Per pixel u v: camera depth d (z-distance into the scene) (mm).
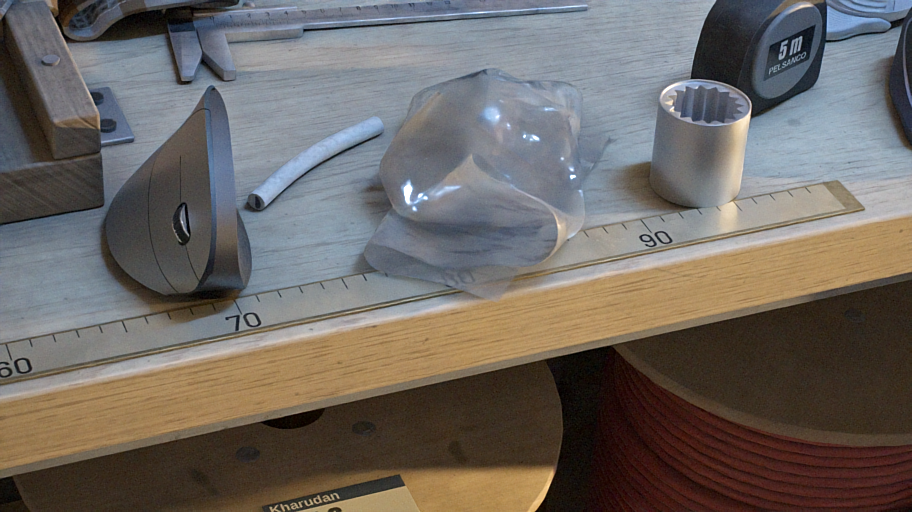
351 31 1062
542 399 1443
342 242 906
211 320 852
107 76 1011
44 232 899
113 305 859
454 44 1058
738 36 983
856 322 1540
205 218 835
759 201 950
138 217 873
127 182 911
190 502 1335
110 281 873
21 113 923
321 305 865
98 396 824
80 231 901
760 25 978
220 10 1059
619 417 1630
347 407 1424
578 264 901
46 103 891
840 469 1516
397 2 1091
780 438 1503
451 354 890
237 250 840
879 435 1434
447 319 876
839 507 1537
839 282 963
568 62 1049
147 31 1050
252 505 1336
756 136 1001
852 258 957
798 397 1462
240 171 948
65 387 816
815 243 940
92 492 1338
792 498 1535
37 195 900
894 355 1509
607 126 1000
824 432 1434
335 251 900
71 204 910
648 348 1499
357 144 973
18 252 886
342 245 904
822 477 1522
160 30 1052
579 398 1912
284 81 1017
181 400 843
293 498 1344
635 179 962
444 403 1433
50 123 882
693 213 939
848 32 1083
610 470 1657
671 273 914
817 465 1512
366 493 1351
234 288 858
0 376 814
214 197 835
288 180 934
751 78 993
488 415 1426
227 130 858
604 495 1680
